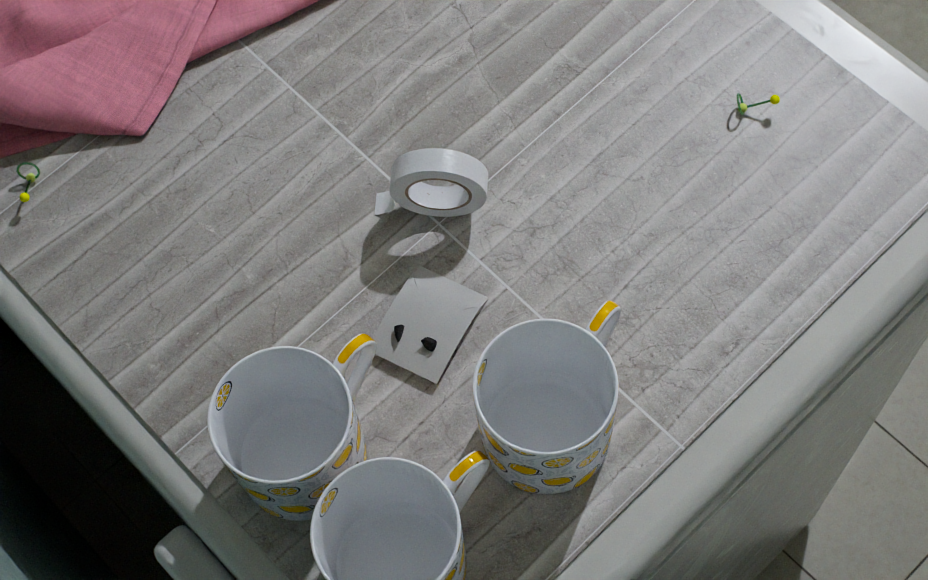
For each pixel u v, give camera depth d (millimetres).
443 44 988
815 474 1268
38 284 926
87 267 929
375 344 827
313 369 828
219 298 916
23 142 970
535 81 972
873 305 895
